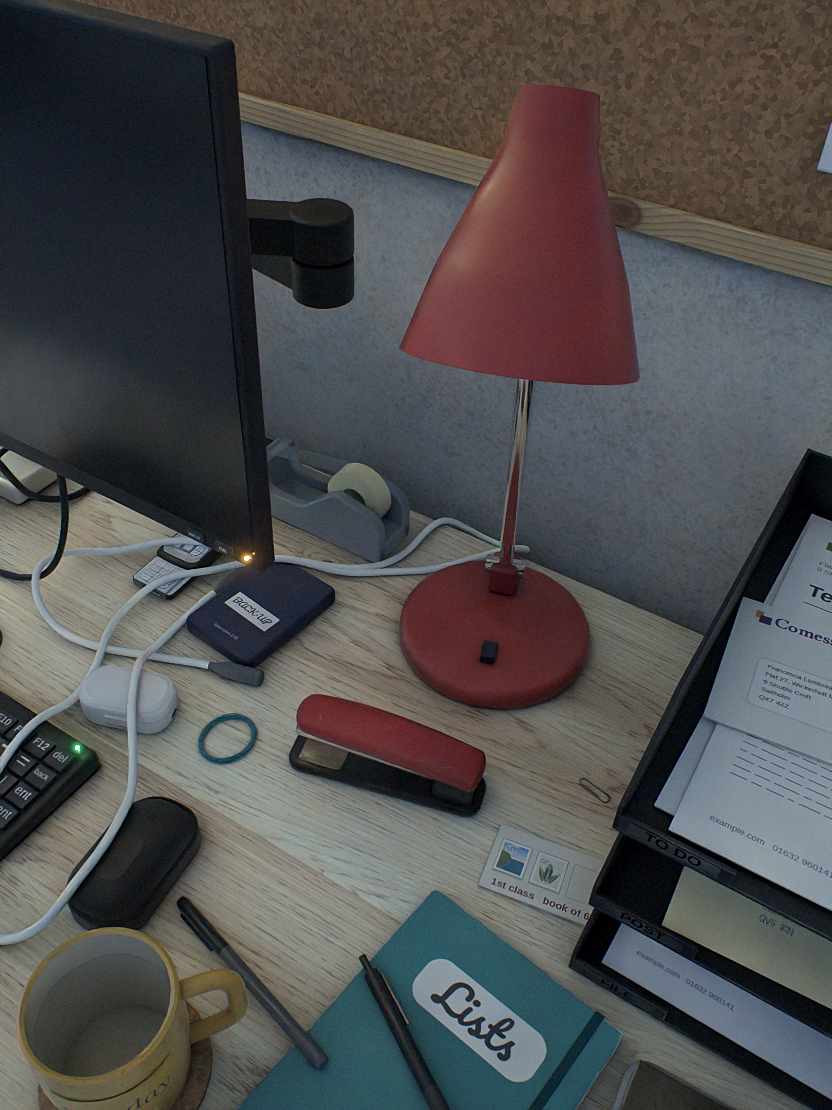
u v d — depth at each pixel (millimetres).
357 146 810
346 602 883
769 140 648
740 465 809
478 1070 585
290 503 937
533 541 982
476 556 910
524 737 782
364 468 902
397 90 769
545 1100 574
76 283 582
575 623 850
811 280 679
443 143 774
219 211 490
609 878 598
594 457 883
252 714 788
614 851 580
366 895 679
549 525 958
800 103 626
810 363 729
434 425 964
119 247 544
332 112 812
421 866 697
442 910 658
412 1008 610
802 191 655
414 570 909
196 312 541
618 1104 573
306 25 779
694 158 680
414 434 985
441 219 826
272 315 995
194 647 837
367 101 789
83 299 587
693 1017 619
